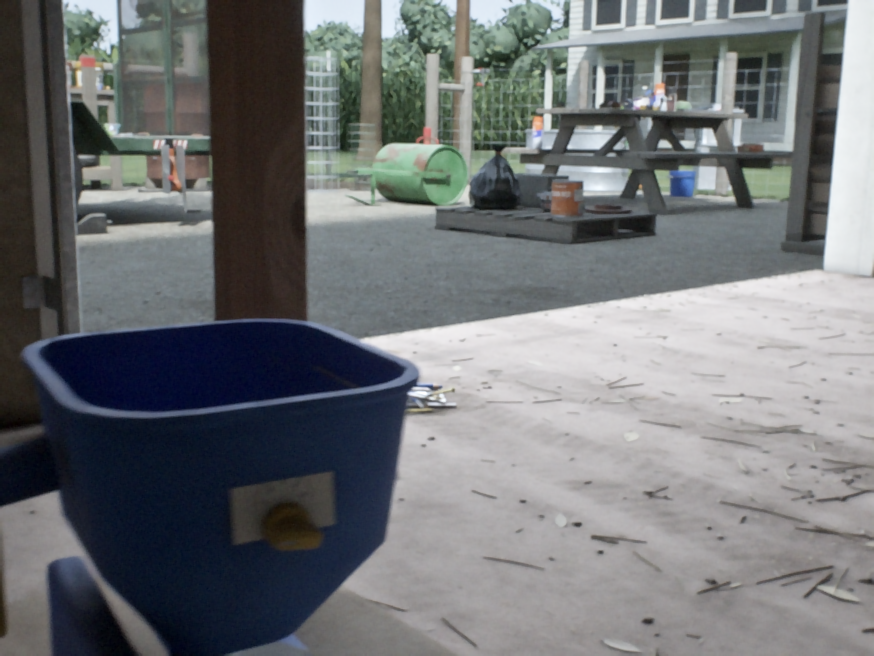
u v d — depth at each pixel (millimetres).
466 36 14707
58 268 1792
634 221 5675
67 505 517
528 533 1398
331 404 455
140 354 597
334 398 455
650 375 2333
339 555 488
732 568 1296
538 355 2523
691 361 2486
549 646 1090
